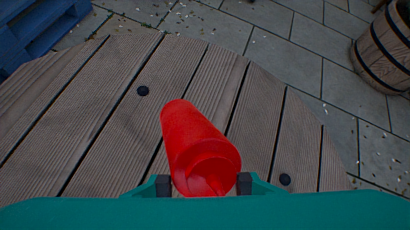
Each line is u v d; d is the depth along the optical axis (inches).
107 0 52.23
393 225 2.88
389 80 55.04
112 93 17.08
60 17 46.68
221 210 3.51
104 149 15.00
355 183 43.88
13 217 3.27
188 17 55.49
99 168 14.36
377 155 48.75
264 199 3.78
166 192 5.36
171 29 52.14
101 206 3.67
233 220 3.24
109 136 15.50
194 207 3.62
